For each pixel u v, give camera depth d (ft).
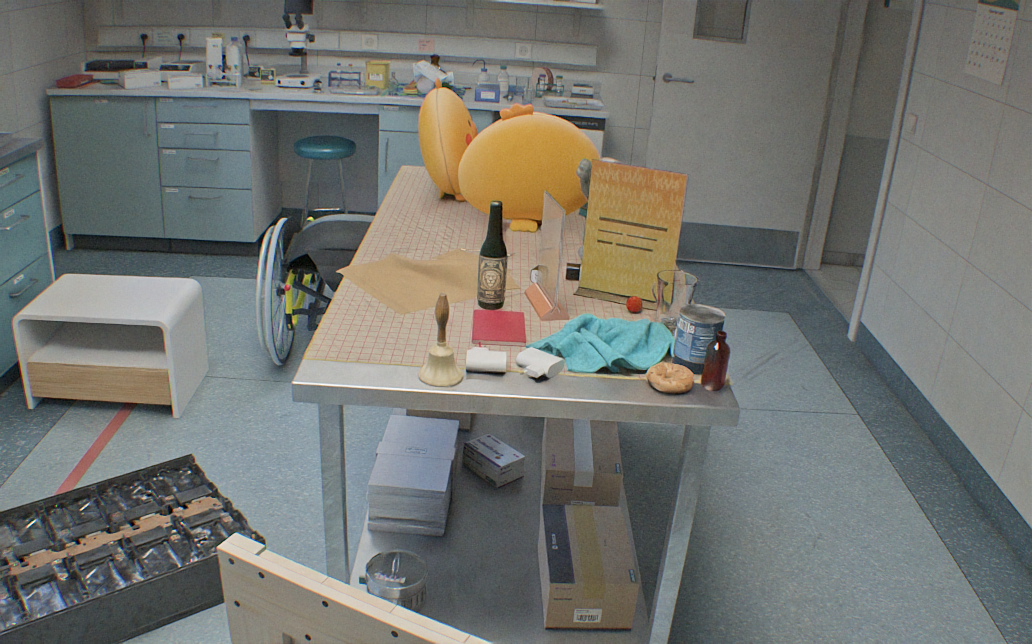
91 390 9.871
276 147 15.868
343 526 5.531
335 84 14.775
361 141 15.940
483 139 7.364
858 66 15.584
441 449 7.748
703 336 5.301
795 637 7.468
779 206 16.105
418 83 14.280
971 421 9.890
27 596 6.490
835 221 16.860
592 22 15.268
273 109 13.984
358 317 5.869
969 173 10.197
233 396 10.670
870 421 11.257
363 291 6.293
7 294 9.890
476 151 7.397
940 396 10.705
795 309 14.760
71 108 13.813
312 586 2.957
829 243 17.052
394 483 7.216
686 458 5.333
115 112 13.869
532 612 6.572
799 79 15.108
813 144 15.600
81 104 13.791
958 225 10.449
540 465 8.475
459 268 6.403
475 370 5.232
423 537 7.317
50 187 14.518
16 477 8.666
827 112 15.505
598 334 5.712
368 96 13.881
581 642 6.308
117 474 8.928
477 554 7.167
